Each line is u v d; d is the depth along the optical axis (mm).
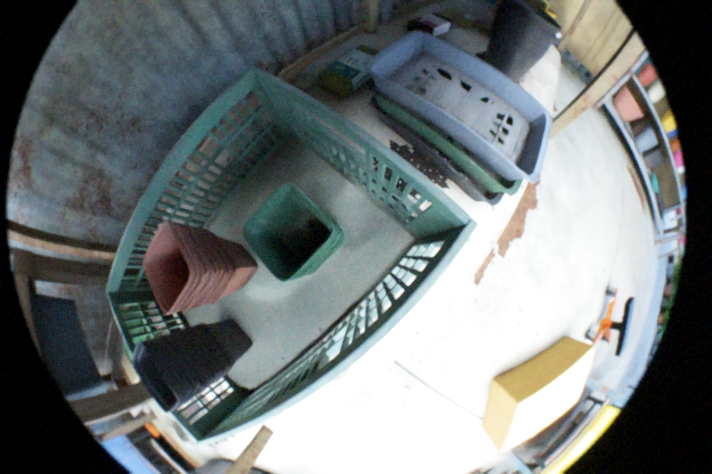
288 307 370
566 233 491
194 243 242
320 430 439
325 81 451
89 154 215
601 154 514
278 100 307
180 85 367
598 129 545
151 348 146
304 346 347
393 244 376
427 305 349
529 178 222
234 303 382
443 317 508
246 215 425
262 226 244
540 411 193
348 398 473
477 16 562
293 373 263
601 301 359
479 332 477
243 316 373
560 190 531
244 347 319
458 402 415
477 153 284
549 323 425
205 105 482
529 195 549
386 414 441
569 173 537
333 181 419
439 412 415
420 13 573
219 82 460
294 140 454
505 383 357
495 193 340
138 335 216
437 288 354
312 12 465
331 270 378
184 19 226
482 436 330
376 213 394
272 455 396
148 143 383
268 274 389
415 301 158
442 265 162
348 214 399
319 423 450
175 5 176
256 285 387
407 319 347
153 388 129
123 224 432
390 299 211
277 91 267
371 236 385
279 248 263
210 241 284
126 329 195
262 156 430
